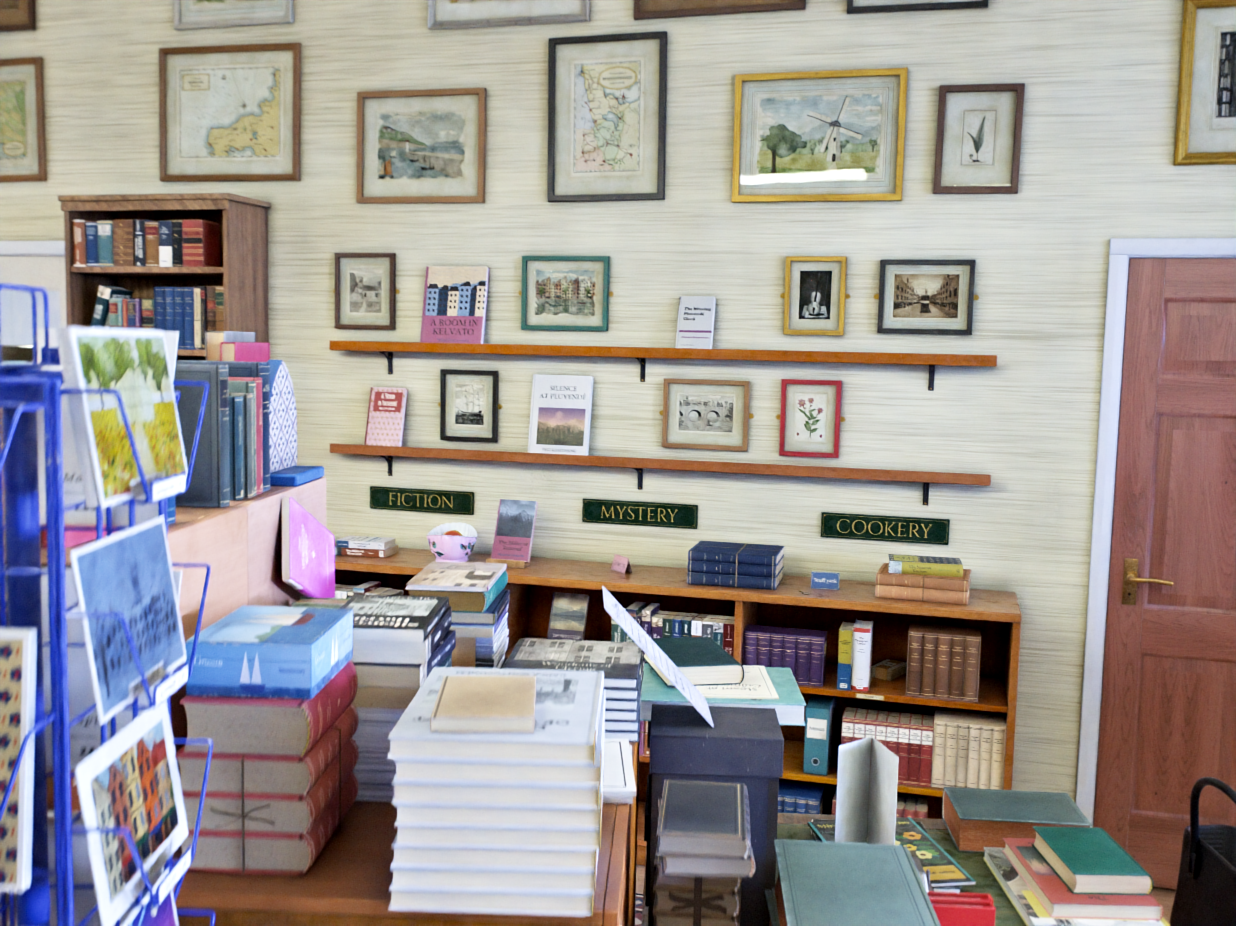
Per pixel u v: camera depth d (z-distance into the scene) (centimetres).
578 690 135.0
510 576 396.7
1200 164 363.1
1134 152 368.9
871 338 395.1
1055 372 380.7
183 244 434.1
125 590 93.9
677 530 418.7
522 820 118.1
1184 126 363.2
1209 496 372.4
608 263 415.3
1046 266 378.6
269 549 168.5
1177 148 364.0
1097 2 367.9
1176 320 370.7
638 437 419.5
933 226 386.7
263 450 173.4
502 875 118.9
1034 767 393.4
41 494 106.0
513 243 425.5
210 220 456.1
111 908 89.8
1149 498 376.8
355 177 439.5
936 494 394.0
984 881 214.2
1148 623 380.2
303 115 442.9
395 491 445.6
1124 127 369.0
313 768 126.1
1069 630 386.6
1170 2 362.5
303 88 441.9
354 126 437.8
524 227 423.8
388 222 437.6
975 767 365.6
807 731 377.9
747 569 382.4
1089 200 373.5
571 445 419.5
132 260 439.8
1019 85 374.0
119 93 463.0
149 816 98.7
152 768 100.5
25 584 94.3
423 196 430.9
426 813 118.0
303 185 445.5
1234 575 372.7
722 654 212.7
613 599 188.6
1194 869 235.2
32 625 94.9
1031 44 374.0
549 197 418.2
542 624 432.5
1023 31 374.3
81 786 87.5
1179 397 371.9
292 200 447.2
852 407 398.8
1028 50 374.4
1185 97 362.2
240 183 452.4
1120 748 385.8
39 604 95.4
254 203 438.8
